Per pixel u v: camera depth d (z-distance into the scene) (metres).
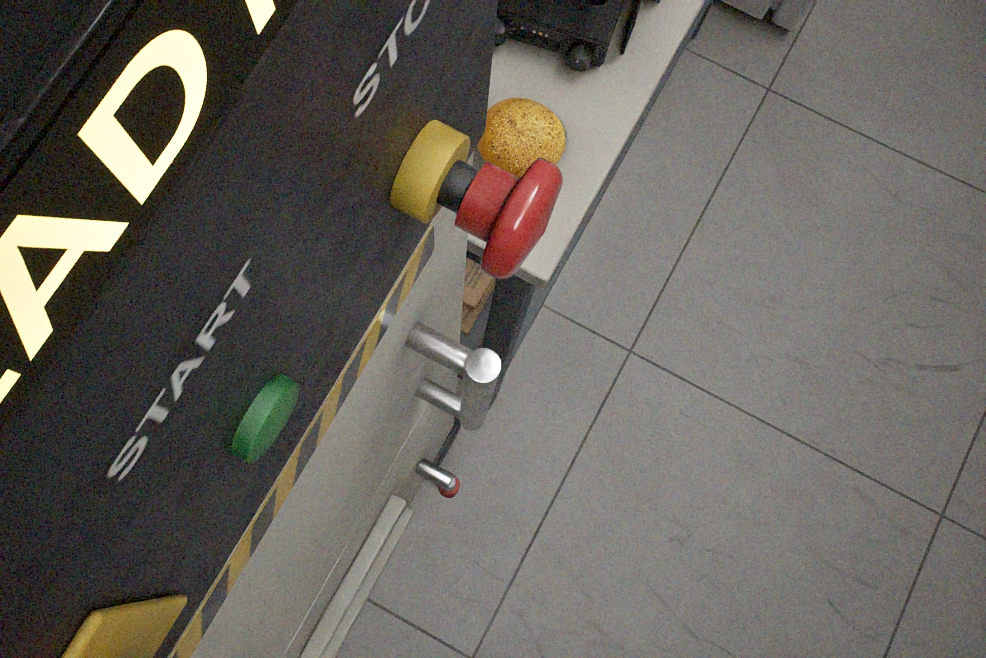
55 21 0.112
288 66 0.178
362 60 0.214
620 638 1.595
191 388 0.219
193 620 0.414
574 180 0.819
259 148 0.185
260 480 0.337
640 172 1.795
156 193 0.149
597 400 1.688
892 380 1.722
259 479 0.335
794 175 1.808
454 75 0.301
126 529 0.229
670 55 0.852
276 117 0.185
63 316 0.143
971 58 1.881
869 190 1.807
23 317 0.133
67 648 0.232
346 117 0.224
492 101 0.833
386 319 0.472
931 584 1.641
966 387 1.726
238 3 0.144
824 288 1.758
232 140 0.172
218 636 0.495
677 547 1.634
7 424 0.145
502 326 1.060
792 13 1.780
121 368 0.178
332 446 0.522
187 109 0.145
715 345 1.722
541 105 0.806
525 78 0.840
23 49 0.110
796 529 1.651
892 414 1.708
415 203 0.298
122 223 0.144
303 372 0.314
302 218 0.231
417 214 0.302
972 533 1.665
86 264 0.141
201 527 0.294
